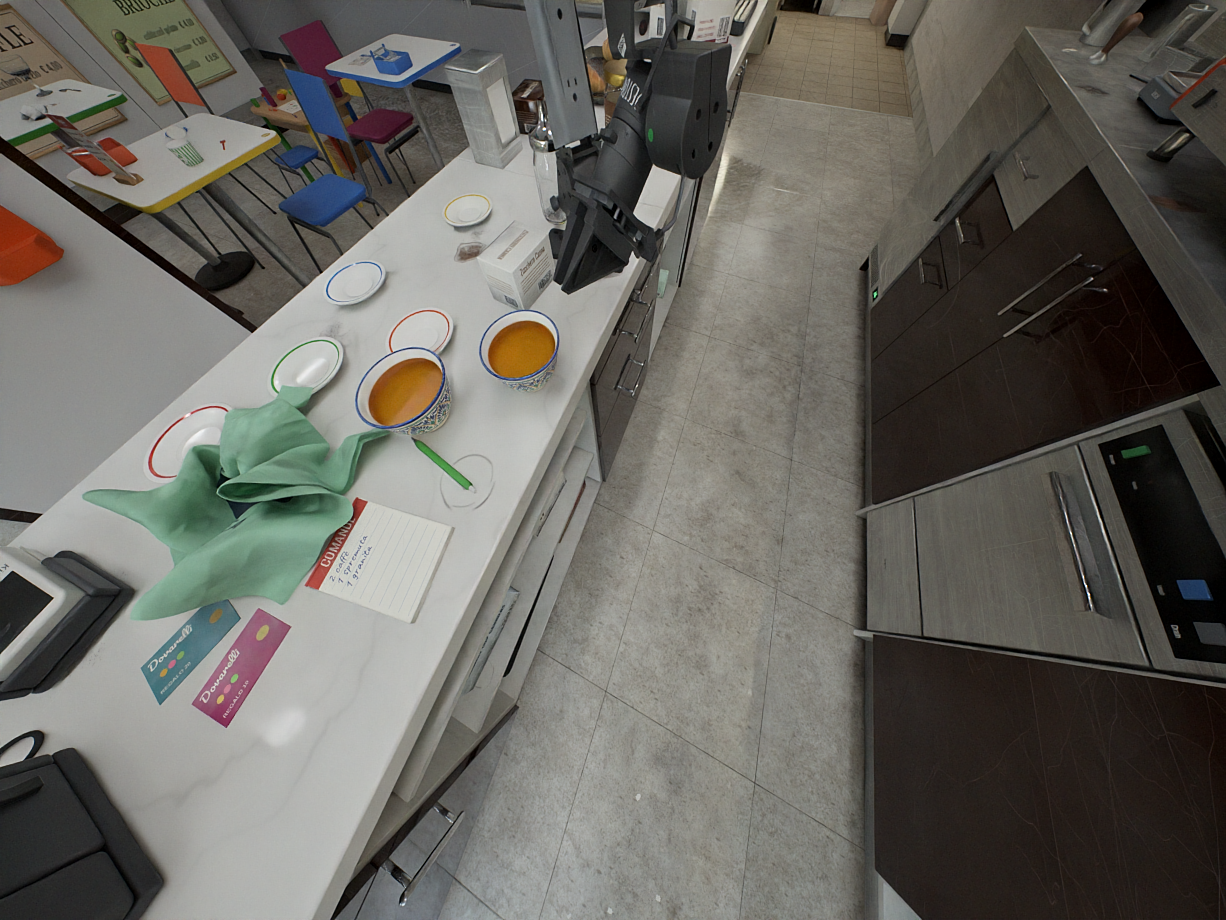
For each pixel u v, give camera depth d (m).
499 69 0.602
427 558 0.320
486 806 0.908
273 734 0.267
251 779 0.254
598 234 0.311
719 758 0.945
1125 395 0.590
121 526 0.349
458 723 0.688
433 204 0.630
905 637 0.890
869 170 2.439
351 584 0.311
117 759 0.261
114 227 0.915
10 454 0.868
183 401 0.424
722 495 1.306
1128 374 0.595
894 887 0.712
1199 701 0.427
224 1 3.458
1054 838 0.512
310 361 0.445
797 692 1.011
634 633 1.092
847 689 1.013
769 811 0.893
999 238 0.973
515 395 0.419
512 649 0.753
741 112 2.946
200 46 2.356
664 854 0.860
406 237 0.582
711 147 0.263
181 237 1.806
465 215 0.602
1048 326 0.758
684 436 1.432
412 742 0.286
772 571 1.173
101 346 0.951
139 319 1.001
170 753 0.262
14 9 1.762
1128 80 0.889
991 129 1.137
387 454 0.383
